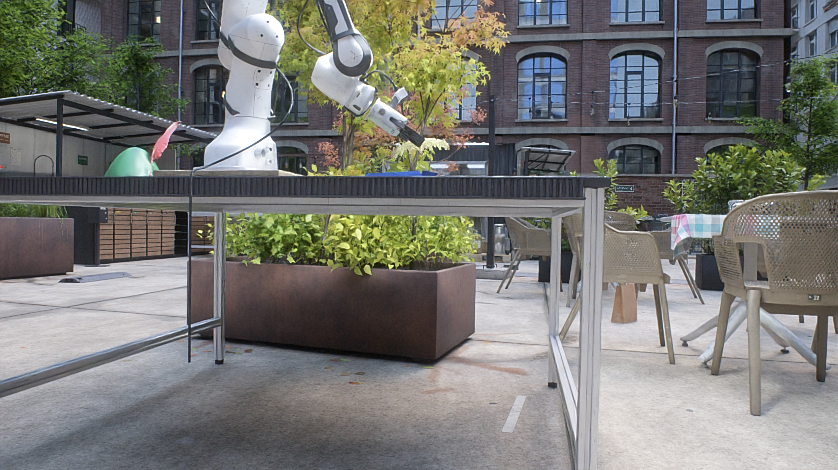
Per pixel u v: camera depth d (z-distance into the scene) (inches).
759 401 79.47
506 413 79.24
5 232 233.37
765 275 155.99
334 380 94.54
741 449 66.60
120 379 91.81
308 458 62.68
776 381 97.17
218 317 103.22
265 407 79.82
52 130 407.52
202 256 422.59
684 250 103.84
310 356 111.31
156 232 379.21
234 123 53.71
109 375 93.98
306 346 120.31
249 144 52.03
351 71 57.72
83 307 166.10
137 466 59.25
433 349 105.77
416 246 119.02
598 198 43.87
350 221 107.15
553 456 64.37
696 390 91.48
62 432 67.99
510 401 84.76
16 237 238.08
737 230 85.47
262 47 51.88
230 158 50.73
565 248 265.53
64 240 260.56
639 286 115.89
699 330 122.94
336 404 81.91
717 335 100.01
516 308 182.23
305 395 85.89
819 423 75.63
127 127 431.28
